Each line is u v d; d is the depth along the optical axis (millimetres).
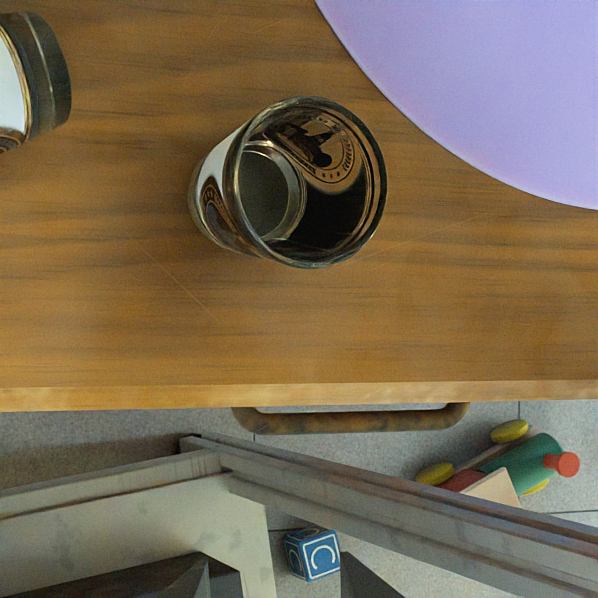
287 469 1107
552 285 495
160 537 1218
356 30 460
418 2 469
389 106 467
